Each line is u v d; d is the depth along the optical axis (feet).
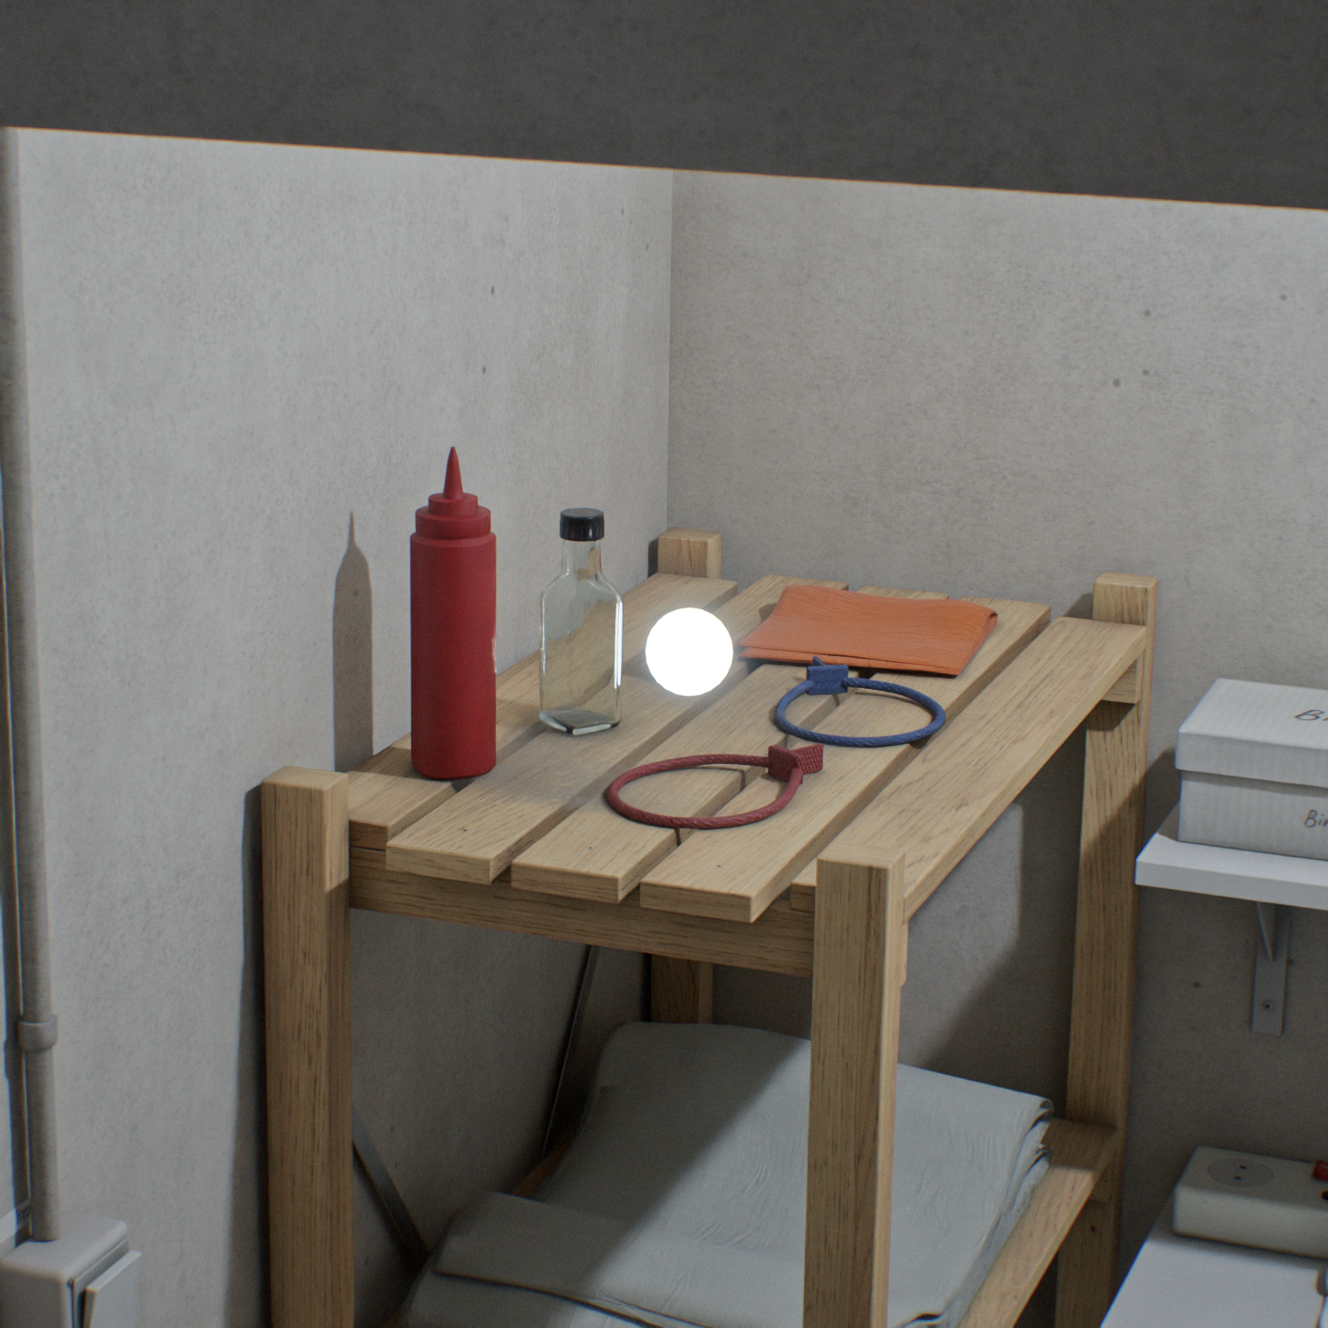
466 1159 7.808
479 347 7.345
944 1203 7.768
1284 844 7.603
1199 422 8.063
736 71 3.288
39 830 5.620
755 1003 8.914
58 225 5.580
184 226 5.997
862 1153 6.191
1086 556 8.255
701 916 6.314
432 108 3.418
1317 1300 7.943
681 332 8.499
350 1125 6.713
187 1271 6.477
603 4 3.321
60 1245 5.811
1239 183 3.134
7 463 5.434
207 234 6.084
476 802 6.660
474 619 6.699
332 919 6.519
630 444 8.327
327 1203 6.663
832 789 6.776
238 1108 6.613
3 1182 5.760
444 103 3.412
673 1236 7.295
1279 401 7.978
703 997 8.822
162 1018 6.259
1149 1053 8.532
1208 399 8.040
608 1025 8.653
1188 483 8.112
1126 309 8.058
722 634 7.348
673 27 3.301
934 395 8.293
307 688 6.701
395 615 7.073
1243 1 3.090
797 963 6.264
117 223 5.767
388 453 6.948
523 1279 7.154
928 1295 7.412
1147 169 3.163
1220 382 8.019
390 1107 7.343
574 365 7.902
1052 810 8.460
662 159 3.340
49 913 5.808
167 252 5.948
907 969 8.723
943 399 8.287
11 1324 5.769
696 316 8.473
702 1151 7.973
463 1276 7.233
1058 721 7.269
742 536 8.581
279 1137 6.665
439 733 6.755
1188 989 8.448
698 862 6.325
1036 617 8.133
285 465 6.494
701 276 8.440
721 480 8.563
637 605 8.186
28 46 3.573
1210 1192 8.214
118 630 5.931
